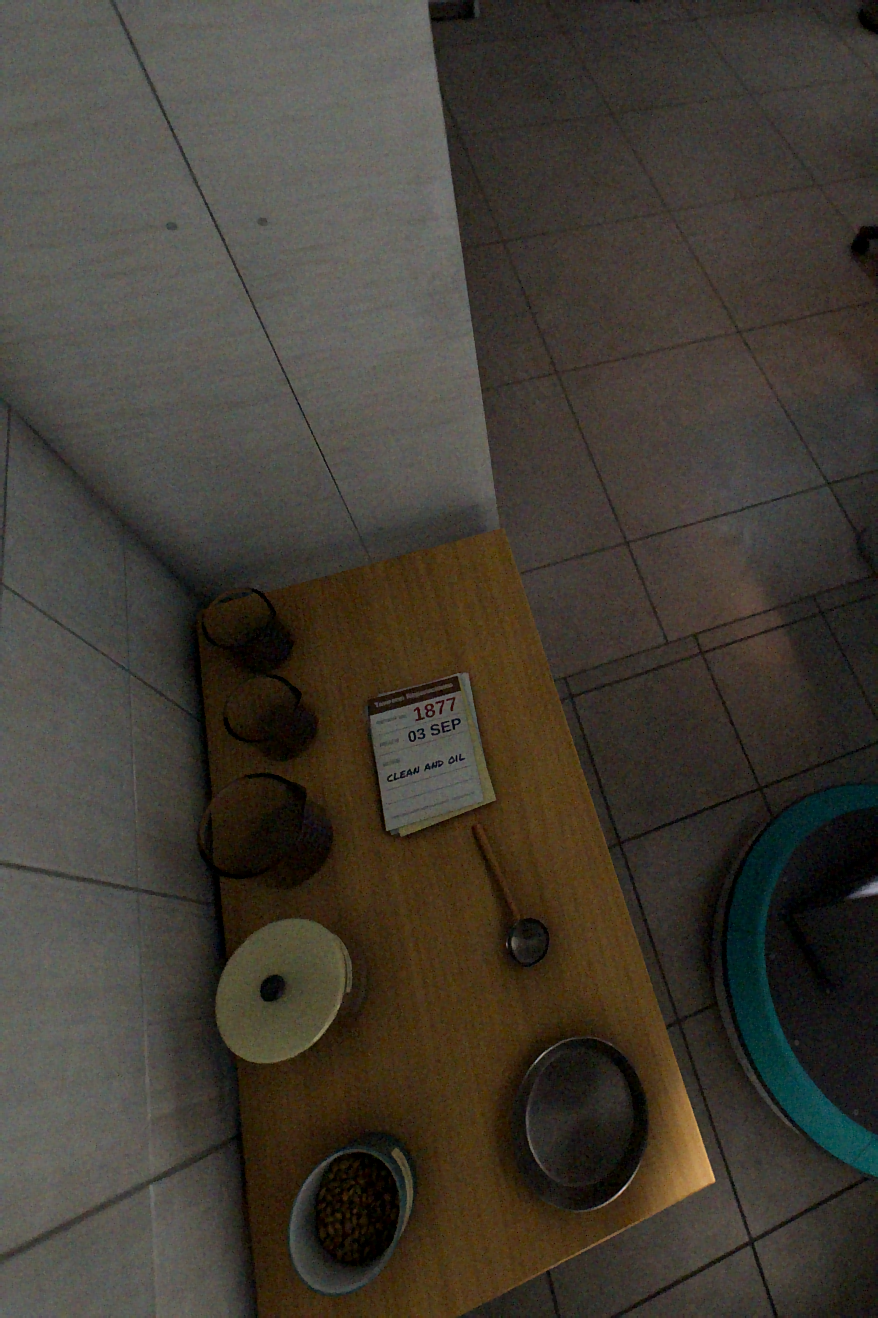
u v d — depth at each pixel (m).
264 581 1.017
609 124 2.957
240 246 0.610
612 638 1.853
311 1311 0.635
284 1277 0.644
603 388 2.262
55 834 0.553
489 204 2.656
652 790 1.674
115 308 0.616
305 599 0.962
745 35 3.384
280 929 0.663
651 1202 0.687
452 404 0.856
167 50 0.483
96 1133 0.508
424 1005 0.751
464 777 0.857
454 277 0.710
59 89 0.480
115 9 0.457
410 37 0.527
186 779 0.804
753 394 2.294
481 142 2.836
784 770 1.719
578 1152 0.699
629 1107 0.719
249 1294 0.646
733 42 3.345
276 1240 0.655
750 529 2.045
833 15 3.539
